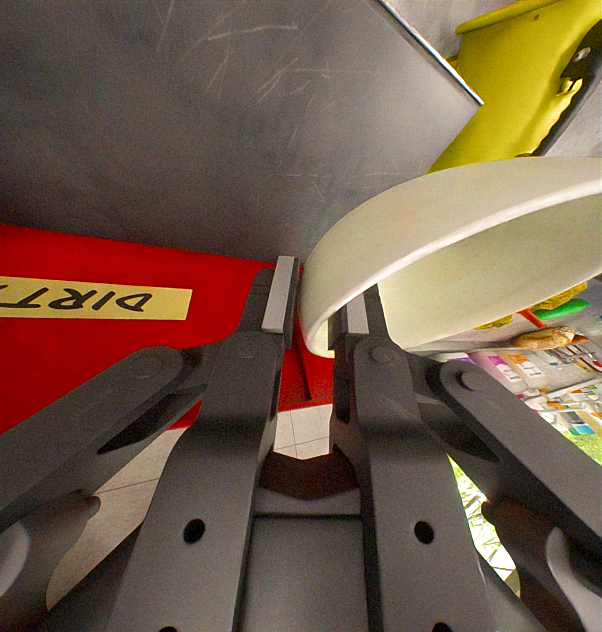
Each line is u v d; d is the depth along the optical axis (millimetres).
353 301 51
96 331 109
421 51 99
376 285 60
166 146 117
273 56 93
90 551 287
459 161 585
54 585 261
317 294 55
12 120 99
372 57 98
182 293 146
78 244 148
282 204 160
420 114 121
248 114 110
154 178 131
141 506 331
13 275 116
